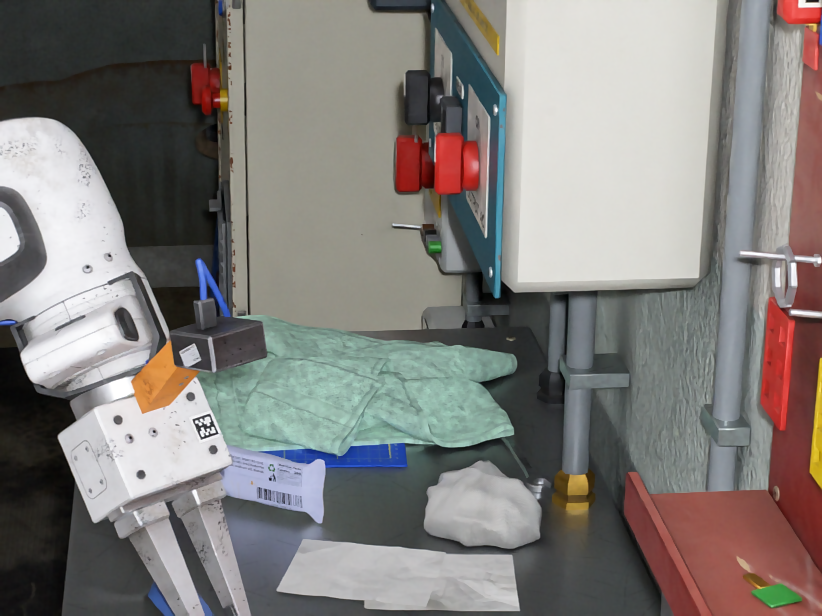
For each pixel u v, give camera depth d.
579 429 1.759
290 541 1.715
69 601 1.610
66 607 1.600
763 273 1.325
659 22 1.362
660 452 1.629
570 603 1.617
